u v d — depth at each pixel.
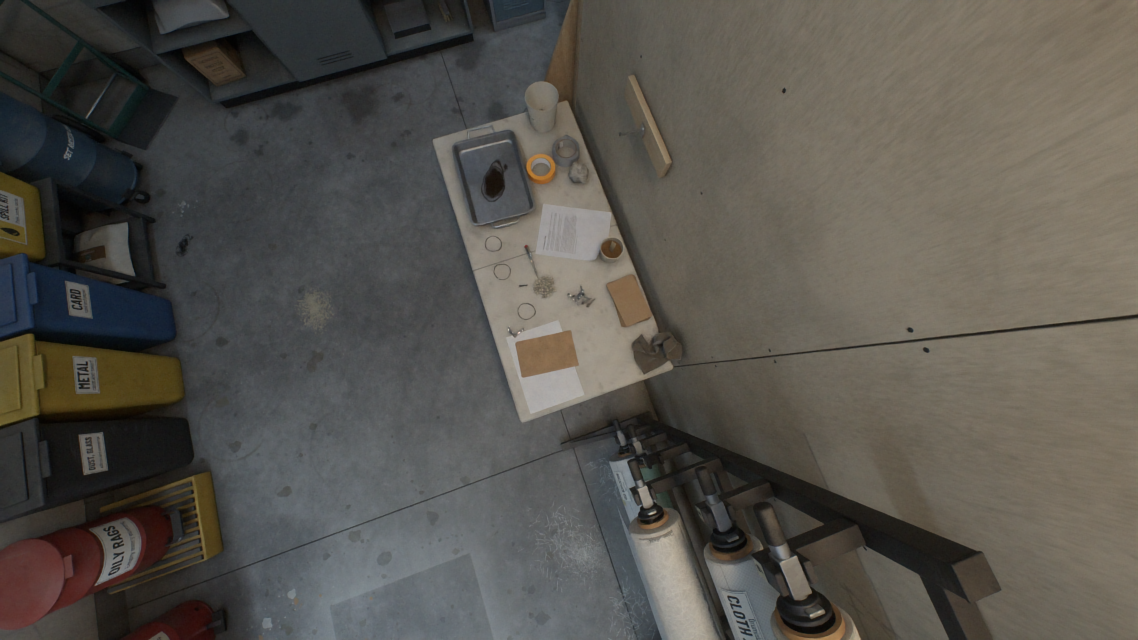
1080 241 0.311
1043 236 0.332
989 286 0.383
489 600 1.840
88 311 1.662
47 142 1.740
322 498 1.913
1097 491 0.353
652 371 1.328
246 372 2.024
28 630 1.489
